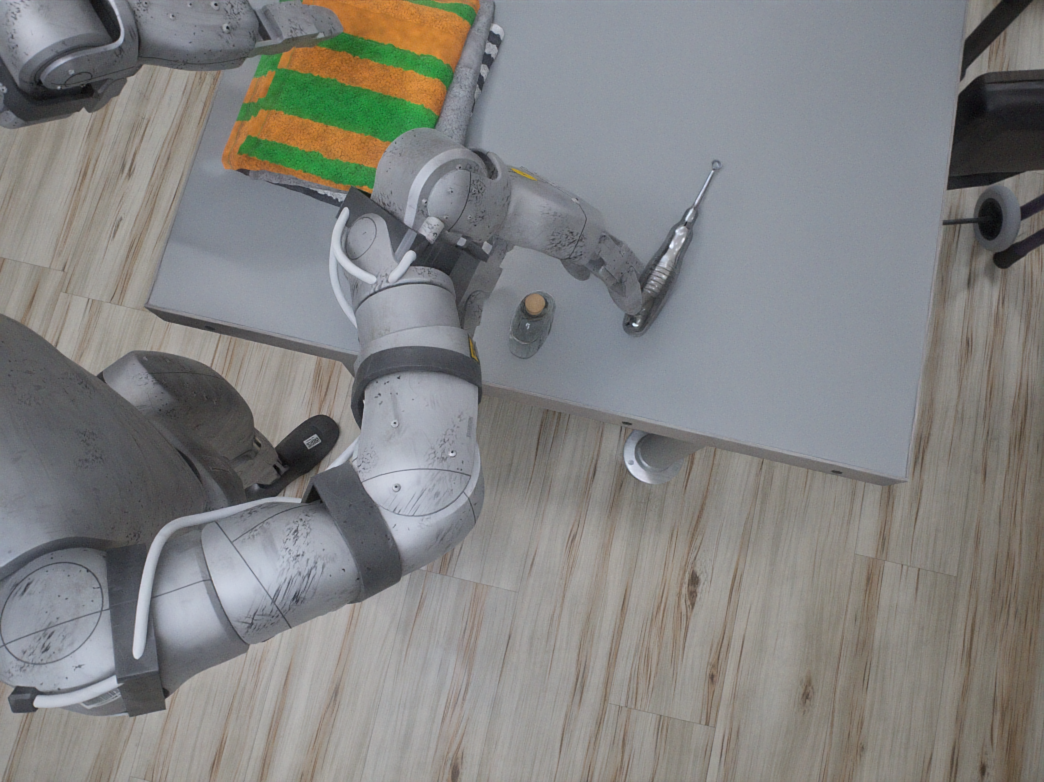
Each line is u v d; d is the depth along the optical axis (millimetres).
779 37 767
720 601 1501
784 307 719
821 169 744
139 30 501
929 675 1485
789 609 1501
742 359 709
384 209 488
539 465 1540
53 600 391
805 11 773
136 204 1616
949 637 1498
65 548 424
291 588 409
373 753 1439
